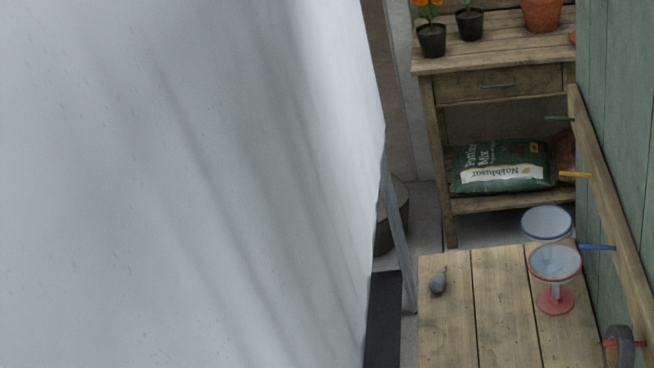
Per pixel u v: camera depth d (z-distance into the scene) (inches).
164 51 22.72
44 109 15.43
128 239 19.42
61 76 16.32
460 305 53.48
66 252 16.01
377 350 82.75
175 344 21.74
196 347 23.54
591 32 39.51
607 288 45.48
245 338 28.68
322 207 44.22
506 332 51.31
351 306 50.43
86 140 17.44
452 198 106.84
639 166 31.30
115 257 18.41
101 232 17.77
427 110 89.94
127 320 18.71
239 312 28.20
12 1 14.25
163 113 22.16
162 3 22.56
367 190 61.48
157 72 21.78
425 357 49.62
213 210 26.00
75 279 16.33
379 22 181.21
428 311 53.06
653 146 28.32
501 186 104.74
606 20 34.68
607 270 44.61
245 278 28.89
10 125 13.98
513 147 109.66
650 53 26.64
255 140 32.24
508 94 90.59
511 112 116.15
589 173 41.04
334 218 48.13
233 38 29.88
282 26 38.13
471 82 88.35
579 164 51.71
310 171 41.98
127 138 19.61
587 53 41.83
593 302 53.13
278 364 32.21
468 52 87.85
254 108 32.41
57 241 15.66
